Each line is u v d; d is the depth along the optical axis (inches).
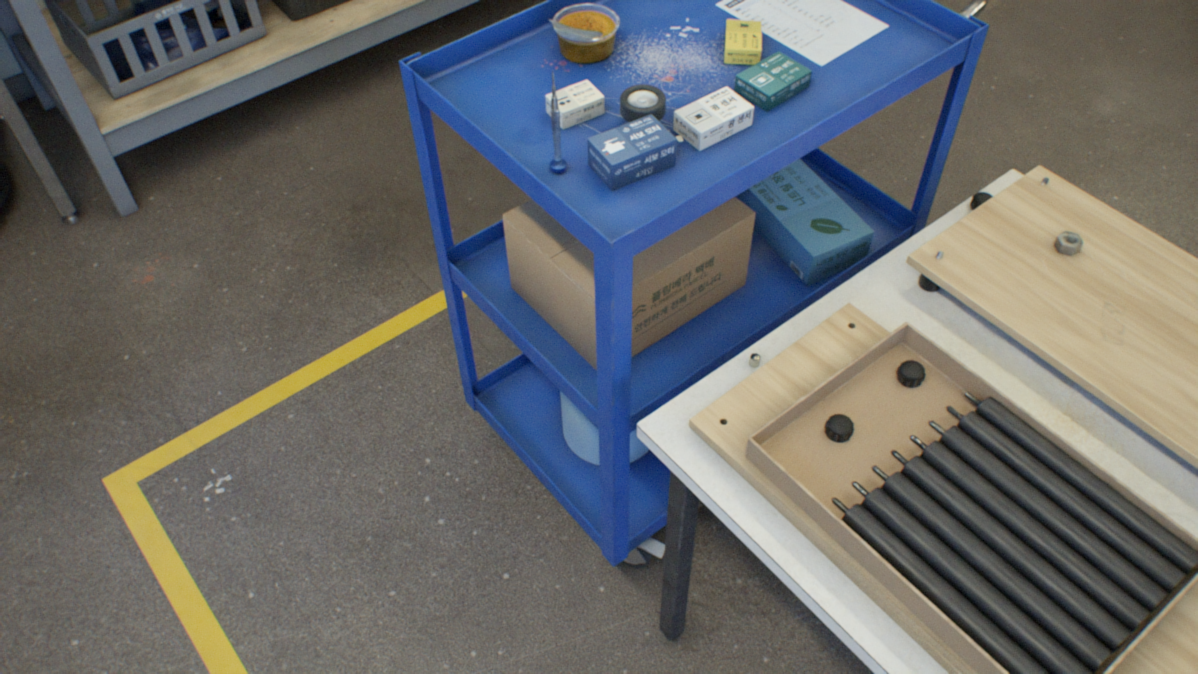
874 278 56.54
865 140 102.34
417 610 70.14
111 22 99.77
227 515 75.29
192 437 79.92
